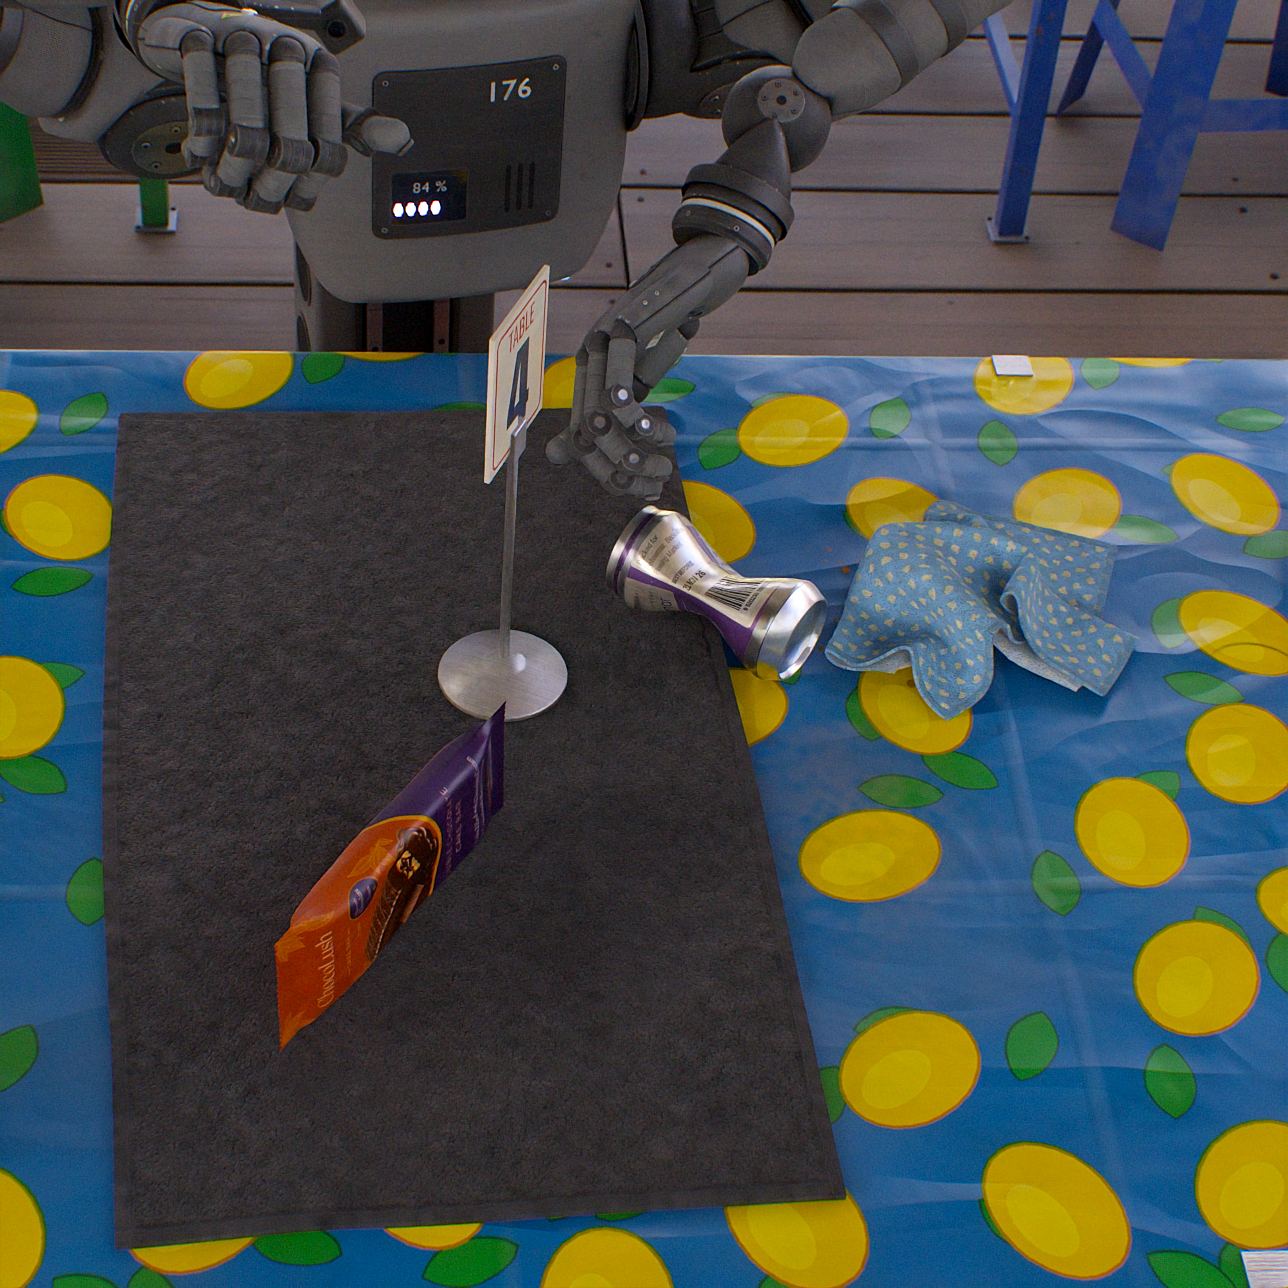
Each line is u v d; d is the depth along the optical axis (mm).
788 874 1448
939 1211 1296
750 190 1556
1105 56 3536
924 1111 1339
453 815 1385
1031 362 1793
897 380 1770
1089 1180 1314
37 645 1542
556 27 1722
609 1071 1339
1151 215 3196
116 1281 1241
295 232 1797
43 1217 1263
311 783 1470
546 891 1423
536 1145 1305
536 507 1648
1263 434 1752
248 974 1371
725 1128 1319
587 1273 1258
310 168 1276
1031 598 1581
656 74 1772
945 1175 1311
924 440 1726
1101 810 1496
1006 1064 1363
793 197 3252
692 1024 1363
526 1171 1293
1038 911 1439
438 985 1373
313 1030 1347
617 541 1550
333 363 1748
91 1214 1266
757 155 1563
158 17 1321
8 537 1608
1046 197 3285
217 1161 1287
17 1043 1336
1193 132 3125
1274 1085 1363
